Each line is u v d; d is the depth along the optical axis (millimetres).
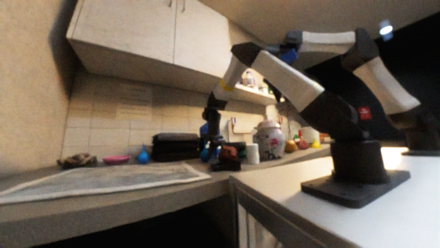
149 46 587
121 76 722
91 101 643
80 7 446
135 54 550
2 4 229
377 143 145
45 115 425
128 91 753
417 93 1866
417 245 60
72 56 573
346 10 1325
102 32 481
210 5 1325
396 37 1662
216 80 849
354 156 155
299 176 230
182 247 506
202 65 747
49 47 409
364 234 77
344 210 109
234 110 1241
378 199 118
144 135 767
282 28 1639
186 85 905
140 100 784
